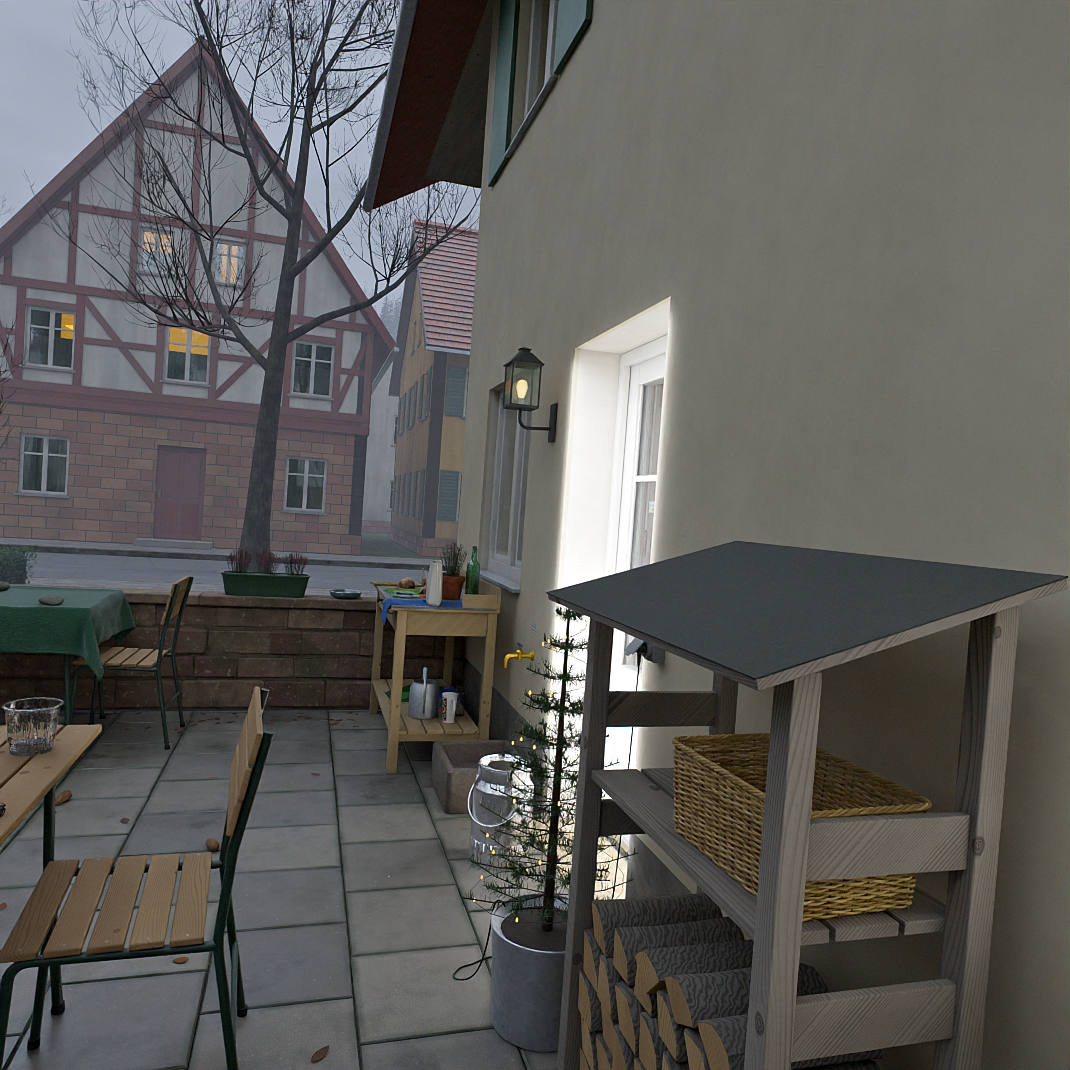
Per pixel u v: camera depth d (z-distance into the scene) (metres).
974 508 1.356
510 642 4.269
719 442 2.213
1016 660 1.260
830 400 1.750
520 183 4.680
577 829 1.778
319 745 4.385
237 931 2.494
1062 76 1.247
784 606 1.252
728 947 1.520
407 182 9.270
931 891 1.397
